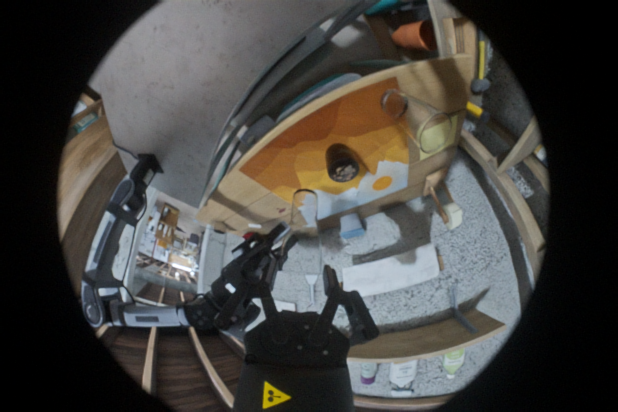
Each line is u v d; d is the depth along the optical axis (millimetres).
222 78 100
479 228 172
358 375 167
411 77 96
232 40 54
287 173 331
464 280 155
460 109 91
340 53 409
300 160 295
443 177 289
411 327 212
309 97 466
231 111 153
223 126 173
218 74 92
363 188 392
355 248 570
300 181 359
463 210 260
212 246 1308
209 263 1176
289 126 220
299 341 54
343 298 99
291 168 316
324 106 184
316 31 241
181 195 333
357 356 176
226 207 472
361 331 61
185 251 4209
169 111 106
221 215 535
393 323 275
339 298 95
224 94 124
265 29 51
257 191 392
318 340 51
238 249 173
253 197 419
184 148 187
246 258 171
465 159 284
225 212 509
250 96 567
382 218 549
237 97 134
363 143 249
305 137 242
